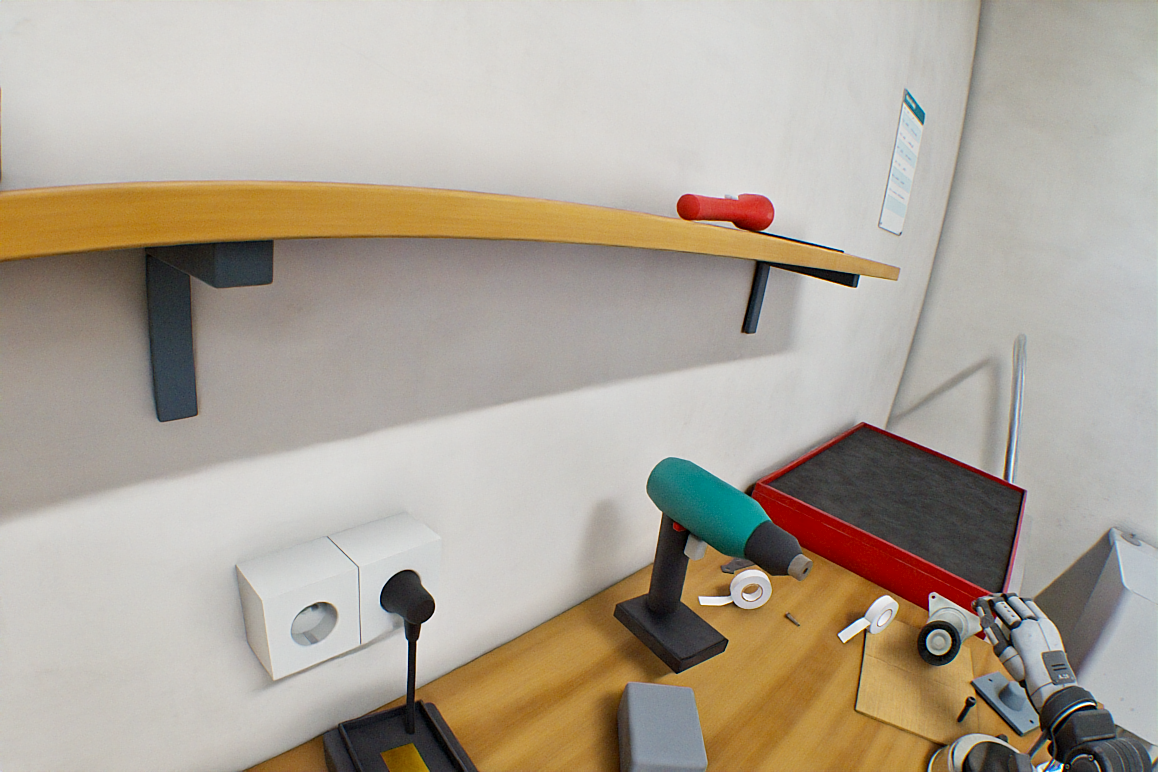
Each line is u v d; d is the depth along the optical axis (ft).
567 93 1.499
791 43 2.133
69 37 0.727
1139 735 3.382
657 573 2.168
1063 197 4.204
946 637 2.300
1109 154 3.763
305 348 1.305
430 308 1.498
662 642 2.102
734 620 2.588
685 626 2.190
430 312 1.503
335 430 1.447
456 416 1.706
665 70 1.710
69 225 0.499
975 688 2.212
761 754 1.902
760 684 2.224
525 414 1.903
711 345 2.564
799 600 2.770
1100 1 3.308
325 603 1.491
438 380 1.610
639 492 2.609
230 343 1.178
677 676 2.236
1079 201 4.103
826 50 2.353
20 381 0.904
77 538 1.083
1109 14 3.297
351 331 1.370
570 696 2.094
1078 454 4.631
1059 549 4.902
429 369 1.574
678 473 2.022
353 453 1.510
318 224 0.692
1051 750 1.500
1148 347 3.940
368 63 1.115
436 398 1.630
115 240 0.538
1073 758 1.385
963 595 2.633
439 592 1.952
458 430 1.733
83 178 0.852
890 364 5.234
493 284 1.607
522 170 1.512
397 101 1.199
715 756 1.887
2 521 0.957
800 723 2.042
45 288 0.880
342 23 1.037
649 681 2.200
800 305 3.115
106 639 1.200
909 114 3.410
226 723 1.533
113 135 0.855
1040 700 1.611
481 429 1.795
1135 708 3.403
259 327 1.209
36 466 0.976
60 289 0.900
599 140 1.649
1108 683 3.573
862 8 2.465
